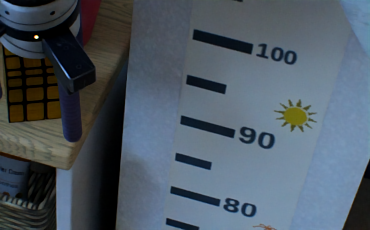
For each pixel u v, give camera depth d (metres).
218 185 0.821
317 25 0.666
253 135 0.764
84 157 0.833
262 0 0.665
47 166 1.077
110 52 0.861
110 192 1.022
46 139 0.764
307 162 0.769
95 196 0.938
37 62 0.752
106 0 0.924
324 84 0.704
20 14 0.609
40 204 0.903
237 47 0.702
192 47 0.715
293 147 0.761
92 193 0.917
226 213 0.845
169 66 0.738
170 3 0.692
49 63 0.753
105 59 0.852
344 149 0.748
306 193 0.798
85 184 0.870
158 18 0.705
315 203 0.804
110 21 0.898
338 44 0.673
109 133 0.924
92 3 0.812
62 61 0.622
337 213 0.805
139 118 0.790
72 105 0.684
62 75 0.626
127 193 0.867
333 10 0.653
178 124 0.780
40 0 0.601
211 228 0.867
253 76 0.719
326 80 0.701
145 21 0.711
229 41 0.700
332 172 0.771
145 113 0.783
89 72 0.619
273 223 0.837
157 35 0.718
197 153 0.799
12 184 0.982
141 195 0.863
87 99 0.808
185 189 0.837
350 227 1.874
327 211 0.807
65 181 0.810
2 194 0.907
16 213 0.921
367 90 0.698
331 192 0.788
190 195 0.841
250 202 0.825
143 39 0.725
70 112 0.693
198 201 0.844
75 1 0.635
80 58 0.624
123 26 0.894
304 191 0.797
